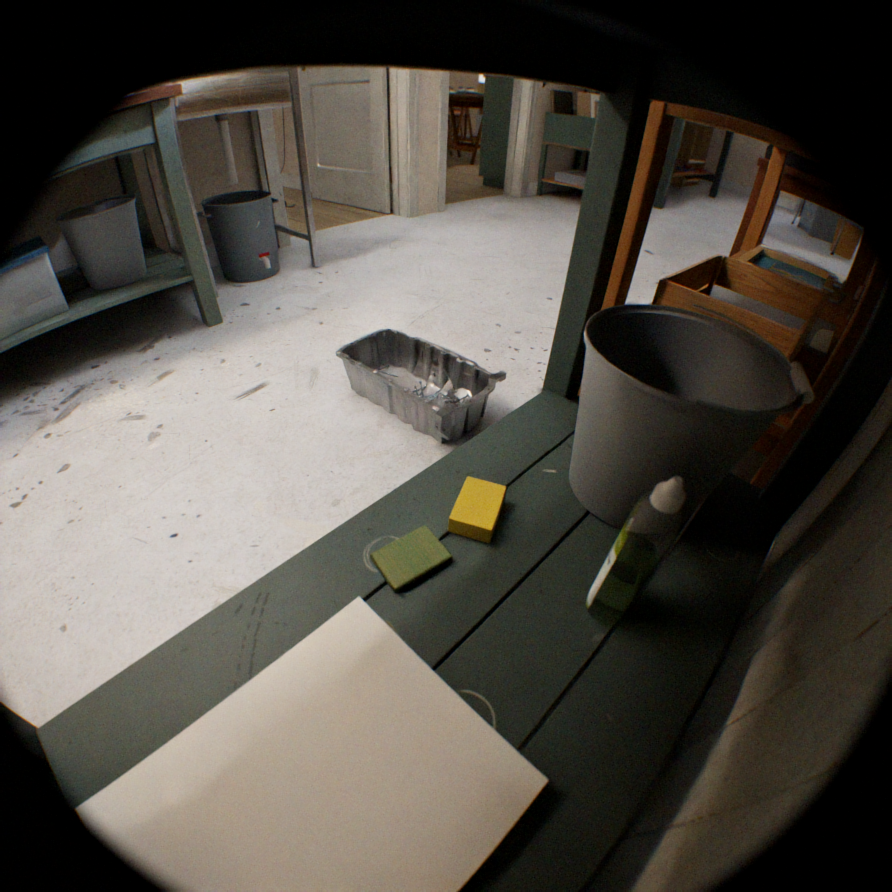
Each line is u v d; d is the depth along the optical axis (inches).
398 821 14.39
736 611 21.71
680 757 21.72
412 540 23.98
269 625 20.70
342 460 40.98
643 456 20.89
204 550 33.08
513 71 16.20
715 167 197.79
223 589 30.70
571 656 20.02
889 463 18.04
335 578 22.74
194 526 34.75
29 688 24.10
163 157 44.79
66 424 44.20
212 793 14.61
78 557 31.93
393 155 100.56
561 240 97.67
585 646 20.38
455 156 211.70
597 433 22.57
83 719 16.73
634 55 19.51
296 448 42.05
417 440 43.43
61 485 37.52
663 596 22.39
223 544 33.57
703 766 17.87
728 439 18.70
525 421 33.10
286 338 58.44
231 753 15.71
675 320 24.97
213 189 73.23
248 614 21.06
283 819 14.21
